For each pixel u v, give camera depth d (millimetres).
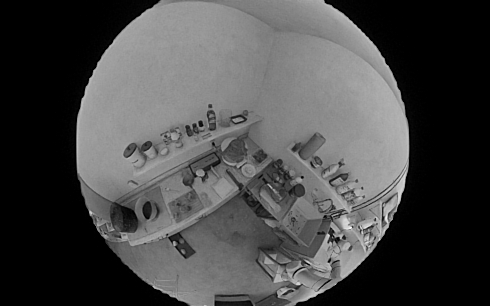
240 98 884
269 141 1243
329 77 393
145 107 358
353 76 225
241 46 463
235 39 394
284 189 1033
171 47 229
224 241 1043
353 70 197
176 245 739
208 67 474
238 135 1364
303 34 297
